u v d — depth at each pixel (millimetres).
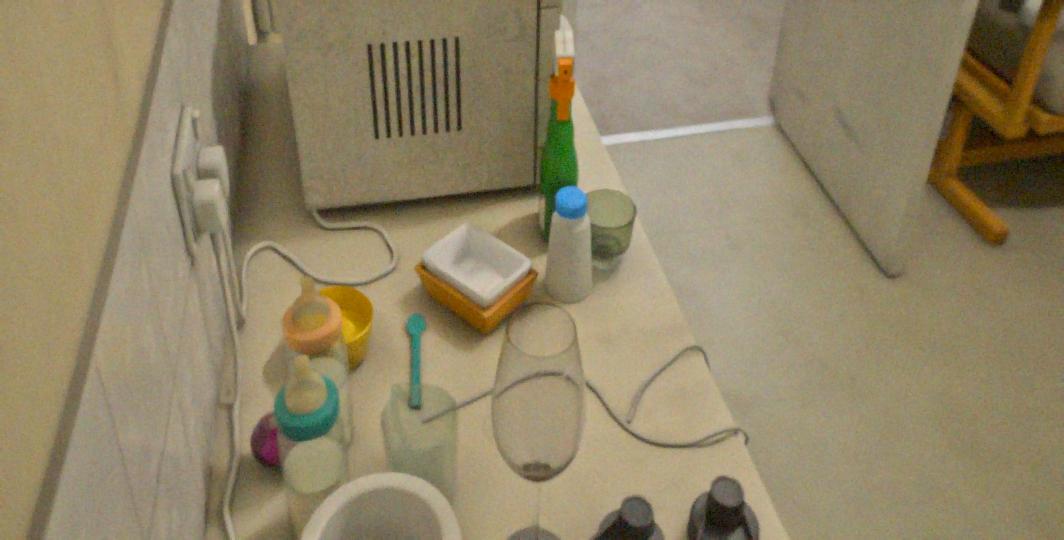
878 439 2233
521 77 1175
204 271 951
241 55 1456
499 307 1033
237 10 1467
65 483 503
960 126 2894
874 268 2716
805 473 2151
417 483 713
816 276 2685
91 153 627
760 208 2937
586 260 1082
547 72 1179
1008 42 2768
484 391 981
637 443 936
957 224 2878
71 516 508
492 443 933
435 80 1151
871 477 2149
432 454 922
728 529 833
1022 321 2555
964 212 2890
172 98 873
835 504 2089
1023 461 2199
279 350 1032
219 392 979
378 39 1111
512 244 1181
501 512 871
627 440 939
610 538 824
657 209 2928
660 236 2822
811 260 2741
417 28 1115
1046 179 3059
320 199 1199
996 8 2903
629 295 1108
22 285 488
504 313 1059
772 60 3690
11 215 482
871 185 2726
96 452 557
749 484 901
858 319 2550
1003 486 2144
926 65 2438
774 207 2941
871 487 2128
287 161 1319
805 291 2635
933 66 2410
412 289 1112
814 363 2419
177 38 931
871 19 2679
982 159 2996
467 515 868
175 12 936
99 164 643
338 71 1120
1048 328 2536
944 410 2308
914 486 2134
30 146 518
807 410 2296
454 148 1203
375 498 716
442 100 1167
